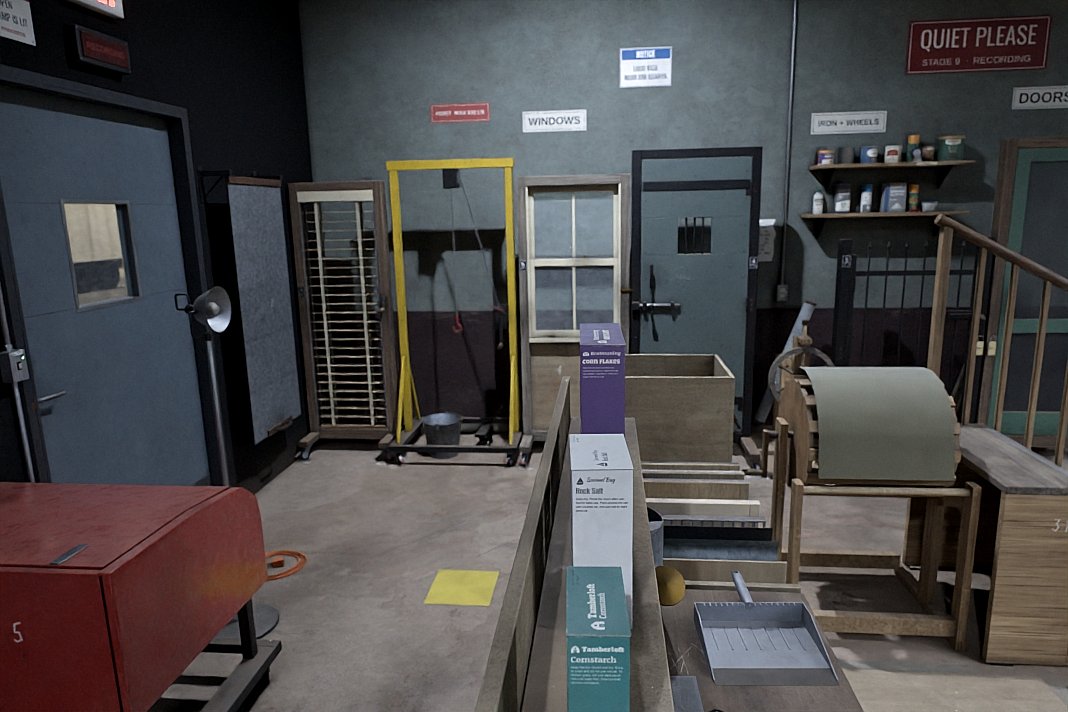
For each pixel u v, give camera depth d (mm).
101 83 3052
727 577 1815
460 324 4919
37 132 2817
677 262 4604
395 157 5149
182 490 2299
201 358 3889
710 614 1562
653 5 4768
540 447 5126
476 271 5260
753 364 4684
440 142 5095
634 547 1005
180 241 3762
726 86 4825
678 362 3087
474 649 2773
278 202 4358
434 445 4782
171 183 3685
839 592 3123
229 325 4084
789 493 4209
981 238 2978
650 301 4674
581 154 5012
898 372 2757
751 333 4644
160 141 3594
